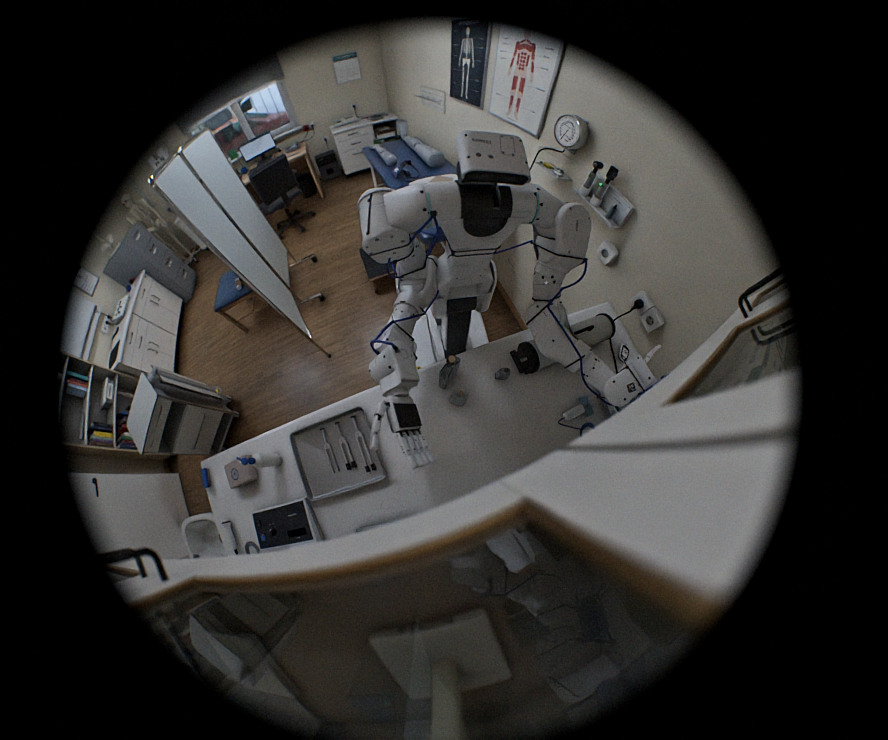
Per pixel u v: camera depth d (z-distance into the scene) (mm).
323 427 761
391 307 1873
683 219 356
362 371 1750
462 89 747
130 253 943
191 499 1485
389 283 1932
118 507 678
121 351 975
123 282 1089
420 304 657
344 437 753
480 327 1405
